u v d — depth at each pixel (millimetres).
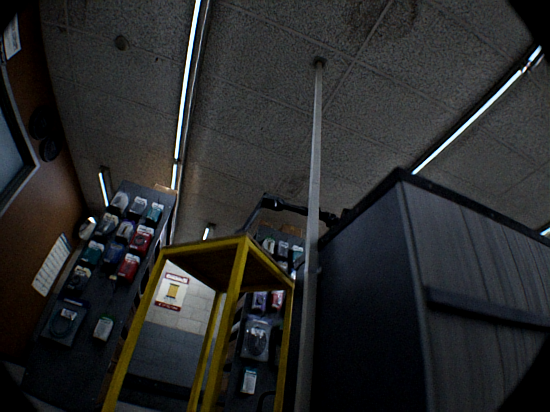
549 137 2232
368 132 2595
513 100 2066
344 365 703
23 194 2723
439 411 404
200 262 1284
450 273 598
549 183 2657
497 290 626
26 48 2044
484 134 2384
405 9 1737
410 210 674
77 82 2569
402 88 2199
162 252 1212
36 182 2905
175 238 4914
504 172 2673
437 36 1830
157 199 2908
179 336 4344
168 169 3440
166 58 2281
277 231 3240
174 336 4318
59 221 3699
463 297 548
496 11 1578
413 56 1979
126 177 3695
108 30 2125
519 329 578
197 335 4447
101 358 1959
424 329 505
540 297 683
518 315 581
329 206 3563
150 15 2006
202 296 4834
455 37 1806
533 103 2032
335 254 962
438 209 722
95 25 2095
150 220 2678
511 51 1765
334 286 898
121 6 1961
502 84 1937
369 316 679
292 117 2591
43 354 1813
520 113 2138
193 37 2032
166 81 2461
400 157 2770
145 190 2918
